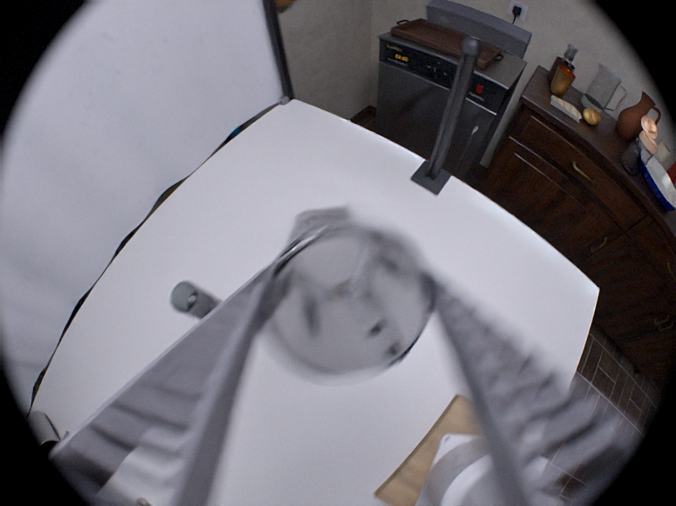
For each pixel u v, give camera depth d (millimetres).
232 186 488
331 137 527
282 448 300
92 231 373
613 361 980
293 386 338
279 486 273
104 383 330
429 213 440
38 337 299
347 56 1266
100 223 386
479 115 856
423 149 1223
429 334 359
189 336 69
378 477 276
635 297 686
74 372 332
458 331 75
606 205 633
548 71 741
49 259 292
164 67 315
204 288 404
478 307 84
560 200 800
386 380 336
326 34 1042
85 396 313
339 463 289
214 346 70
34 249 254
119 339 367
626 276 692
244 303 86
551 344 331
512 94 962
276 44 441
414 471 264
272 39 434
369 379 338
